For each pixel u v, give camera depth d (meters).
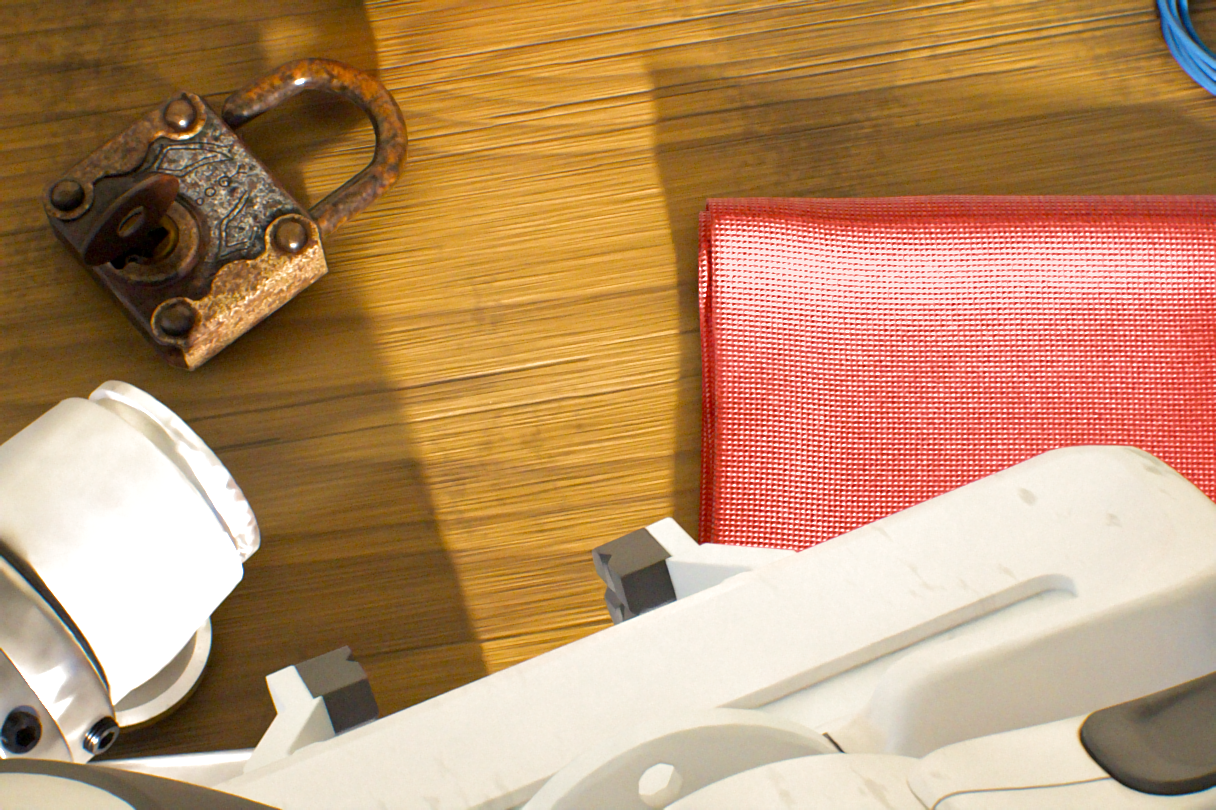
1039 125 0.900
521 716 0.482
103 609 0.768
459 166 0.902
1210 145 0.896
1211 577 0.452
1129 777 0.393
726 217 0.875
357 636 0.846
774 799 0.392
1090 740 0.403
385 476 0.864
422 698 0.838
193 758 0.799
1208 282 0.868
